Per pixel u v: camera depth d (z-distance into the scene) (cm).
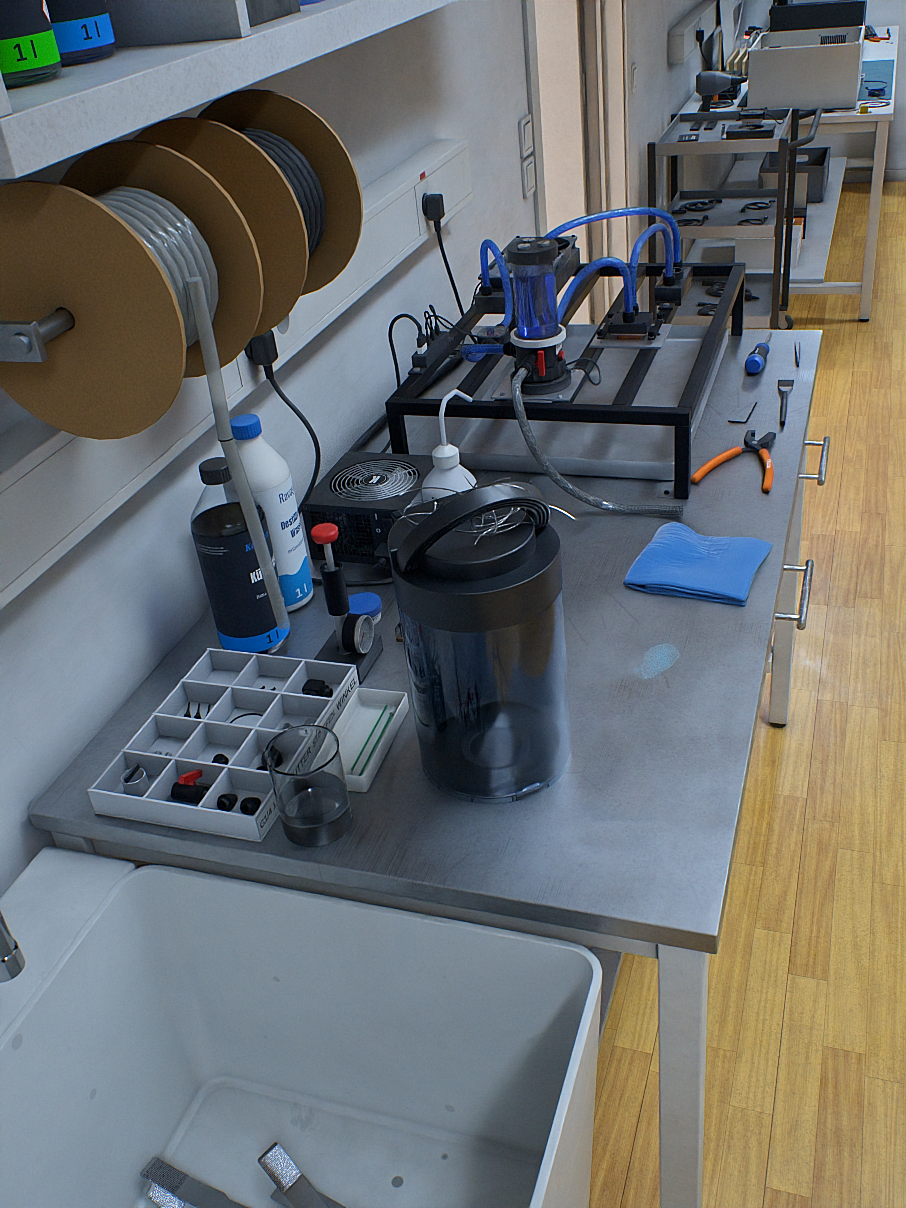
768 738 250.4
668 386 192.1
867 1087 179.0
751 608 134.8
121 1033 113.5
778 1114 176.7
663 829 105.9
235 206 95.5
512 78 250.4
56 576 119.9
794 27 503.2
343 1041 118.1
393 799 113.1
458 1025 110.7
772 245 466.9
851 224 566.0
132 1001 115.0
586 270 211.2
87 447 113.2
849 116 414.8
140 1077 116.8
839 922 206.5
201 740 121.7
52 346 92.2
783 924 207.4
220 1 100.9
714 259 489.1
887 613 285.4
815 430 376.3
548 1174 83.4
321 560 154.8
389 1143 120.0
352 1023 116.0
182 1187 116.2
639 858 103.2
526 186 264.7
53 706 121.3
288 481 137.2
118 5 104.0
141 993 116.4
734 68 495.4
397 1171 117.3
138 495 132.4
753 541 145.4
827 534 320.2
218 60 98.3
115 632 130.6
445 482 140.1
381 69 185.3
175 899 115.3
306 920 110.3
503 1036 109.4
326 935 110.4
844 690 261.7
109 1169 112.6
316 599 146.5
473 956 105.1
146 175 96.2
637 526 153.9
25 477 105.1
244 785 115.7
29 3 85.9
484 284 192.6
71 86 85.3
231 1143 121.9
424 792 113.5
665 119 430.6
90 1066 109.1
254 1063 125.4
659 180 430.2
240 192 104.7
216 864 114.7
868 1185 166.1
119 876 113.7
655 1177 170.3
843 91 420.5
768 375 192.3
